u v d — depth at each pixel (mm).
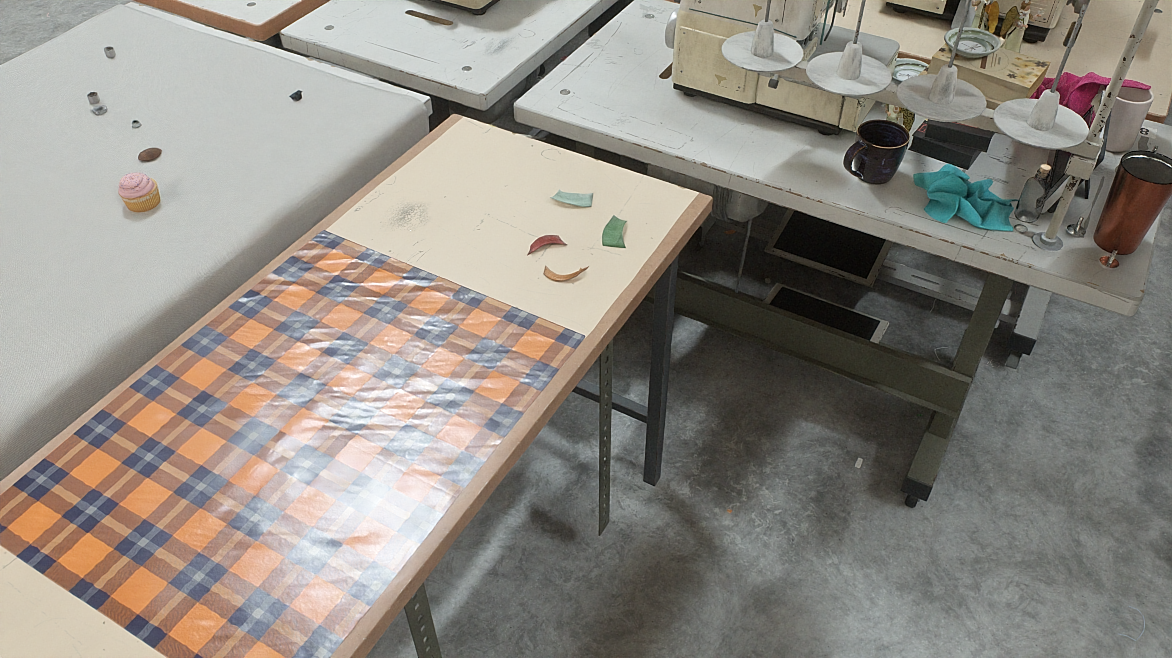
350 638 1058
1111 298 1462
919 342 2438
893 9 2112
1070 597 1919
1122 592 1925
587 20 2150
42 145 1732
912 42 2006
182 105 1826
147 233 1545
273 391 1322
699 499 2099
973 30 1712
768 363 2391
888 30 2045
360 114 1794
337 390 1322
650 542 2021
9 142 1741
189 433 1270
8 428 1255
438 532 1156
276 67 1925
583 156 1725
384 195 1647
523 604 1920
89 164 1688
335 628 1067
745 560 1988
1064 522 2046
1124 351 2408
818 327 2013
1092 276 1479
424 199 1637
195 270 1471
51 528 1165
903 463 2164
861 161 1627
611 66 1956
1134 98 1711
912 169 1687
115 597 1096
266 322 1422
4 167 1684
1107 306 1474
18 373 1322
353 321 1421
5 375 1320
